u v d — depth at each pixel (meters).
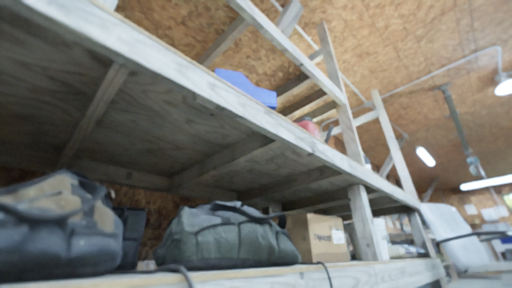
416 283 1.410
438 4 2.102
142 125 0.917
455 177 6.835
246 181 1.595
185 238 0.607
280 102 1.822
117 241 0.472
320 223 1.224
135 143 1.049
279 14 2.138
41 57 0.607
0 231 0.301
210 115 0.870
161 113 0.848
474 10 2.167
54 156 1.097
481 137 4.541
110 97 0.626
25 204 0.361
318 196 1.959
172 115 0.862
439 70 2.845
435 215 1.865
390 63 2.724
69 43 0.572
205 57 1.326
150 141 1.037
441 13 2.182
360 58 2.641
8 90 0.714
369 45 2.483
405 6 2.109
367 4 2.081
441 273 1.994
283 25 2.040
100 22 0.485
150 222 1.399
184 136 1.006
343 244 1.278
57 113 0.828
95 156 1.158
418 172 6.316
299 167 1.388
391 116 3.753
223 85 0.711
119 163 1.246
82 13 0.464
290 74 1.552
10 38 0.554
